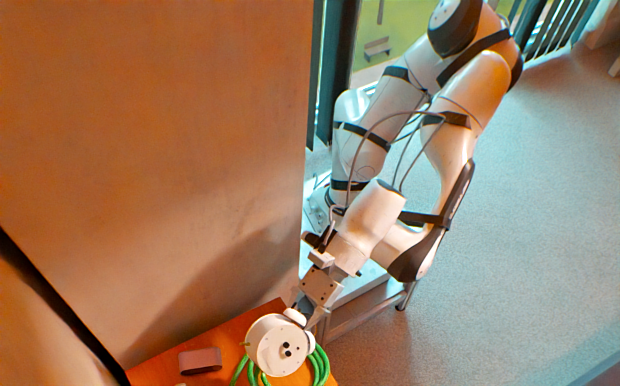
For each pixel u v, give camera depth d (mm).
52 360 651
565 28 2297
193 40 550
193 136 664
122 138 608
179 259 879
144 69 548
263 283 1122
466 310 1792
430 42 827
